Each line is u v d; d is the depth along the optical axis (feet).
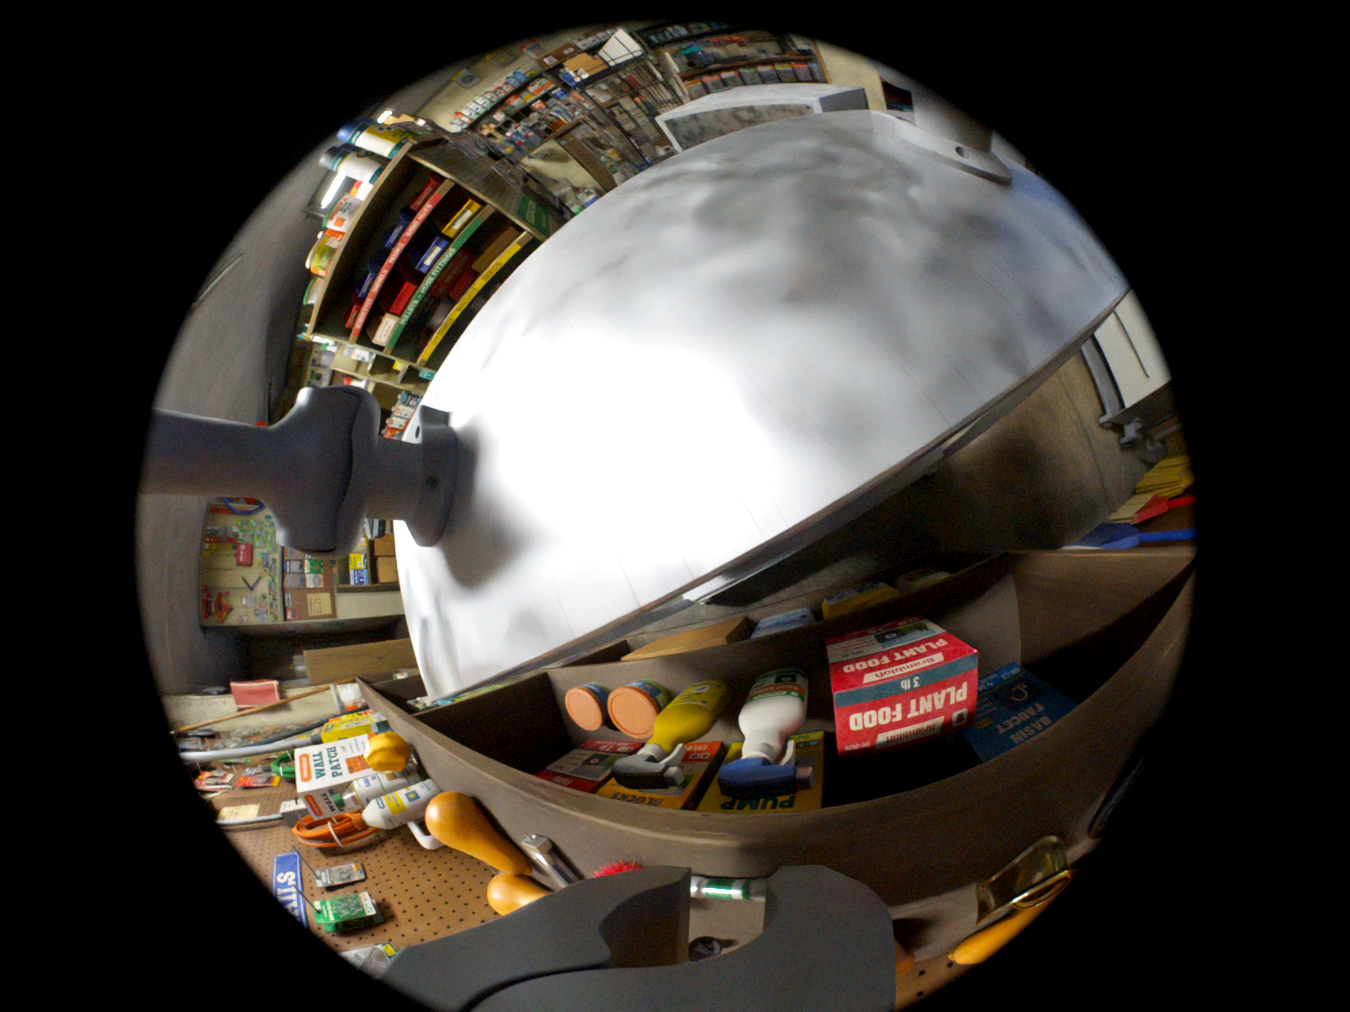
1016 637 0.805
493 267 1.925
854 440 0.242
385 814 0.531
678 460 0.327
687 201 0.332
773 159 0.238
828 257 0.234
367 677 4.285
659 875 0.177
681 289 0.332
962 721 0.538
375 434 0.435
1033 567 0.677
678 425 0.328
